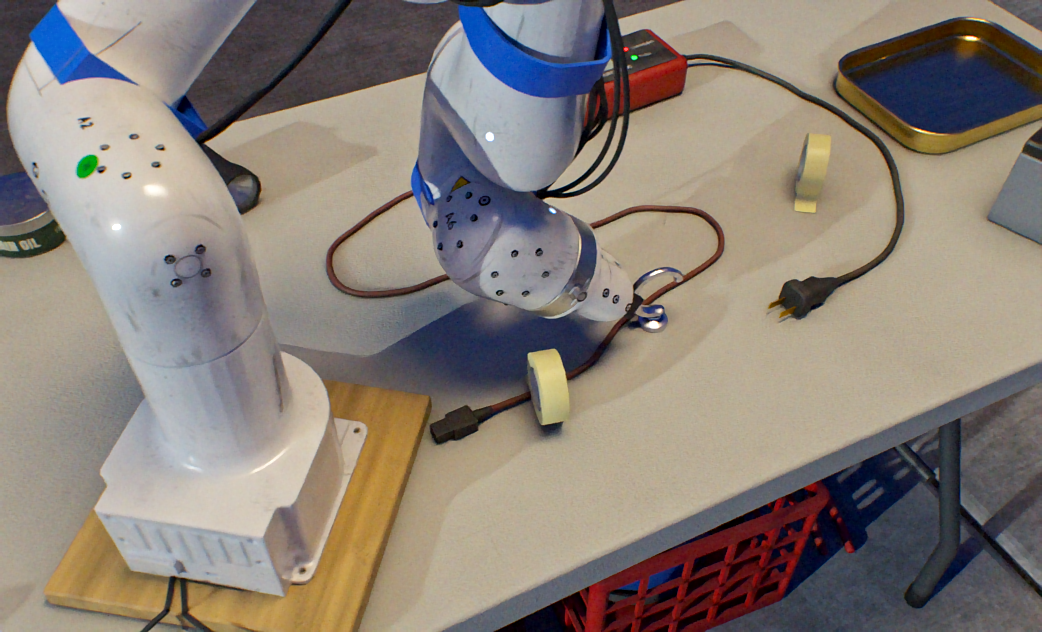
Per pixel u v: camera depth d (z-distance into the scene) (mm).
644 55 988
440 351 778
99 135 472
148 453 600
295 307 810
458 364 768
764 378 759
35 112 496
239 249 495
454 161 661
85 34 512
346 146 958
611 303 702
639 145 960
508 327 795
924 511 1538
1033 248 858
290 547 608
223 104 2268
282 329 793
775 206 897
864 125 979
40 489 692
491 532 666
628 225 880
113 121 479
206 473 587
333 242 857
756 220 884
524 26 519
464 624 631
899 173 928
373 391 728
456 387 752
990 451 1616
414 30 2489
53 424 729
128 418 733
